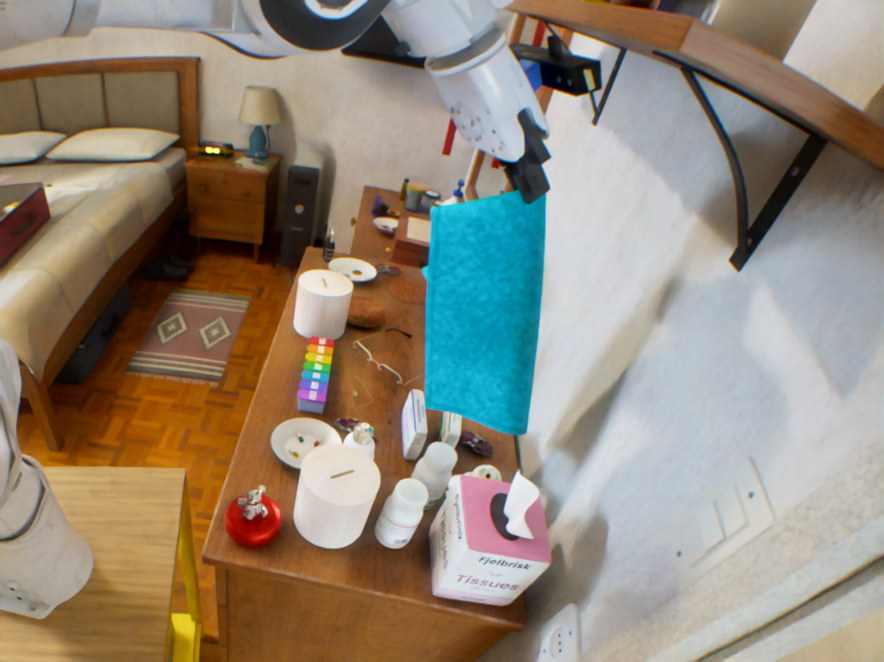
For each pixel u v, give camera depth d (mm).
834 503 223
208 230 2457
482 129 335
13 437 487
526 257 454
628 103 469
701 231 362
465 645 769
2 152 2046
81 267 1634
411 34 264
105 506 855
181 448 1933
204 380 2120
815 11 166
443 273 499
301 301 853
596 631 514
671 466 419
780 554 269
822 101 135
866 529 200
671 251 416
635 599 452
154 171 1994
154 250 2691
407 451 755
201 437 1964
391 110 1383
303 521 668
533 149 324
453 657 818
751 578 295
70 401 2042
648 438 462
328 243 1016
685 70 209
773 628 304
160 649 741
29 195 1499
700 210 359
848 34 148
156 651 739
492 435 814
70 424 1978
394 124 1426
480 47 268
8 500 532
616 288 539
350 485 614
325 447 641
